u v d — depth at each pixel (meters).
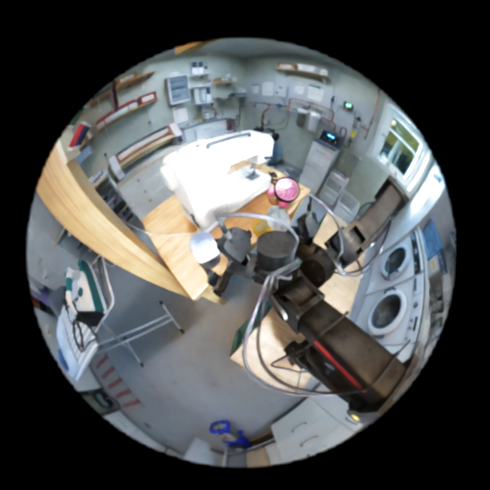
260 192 0.563
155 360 0.795
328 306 0.153
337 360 0.091
